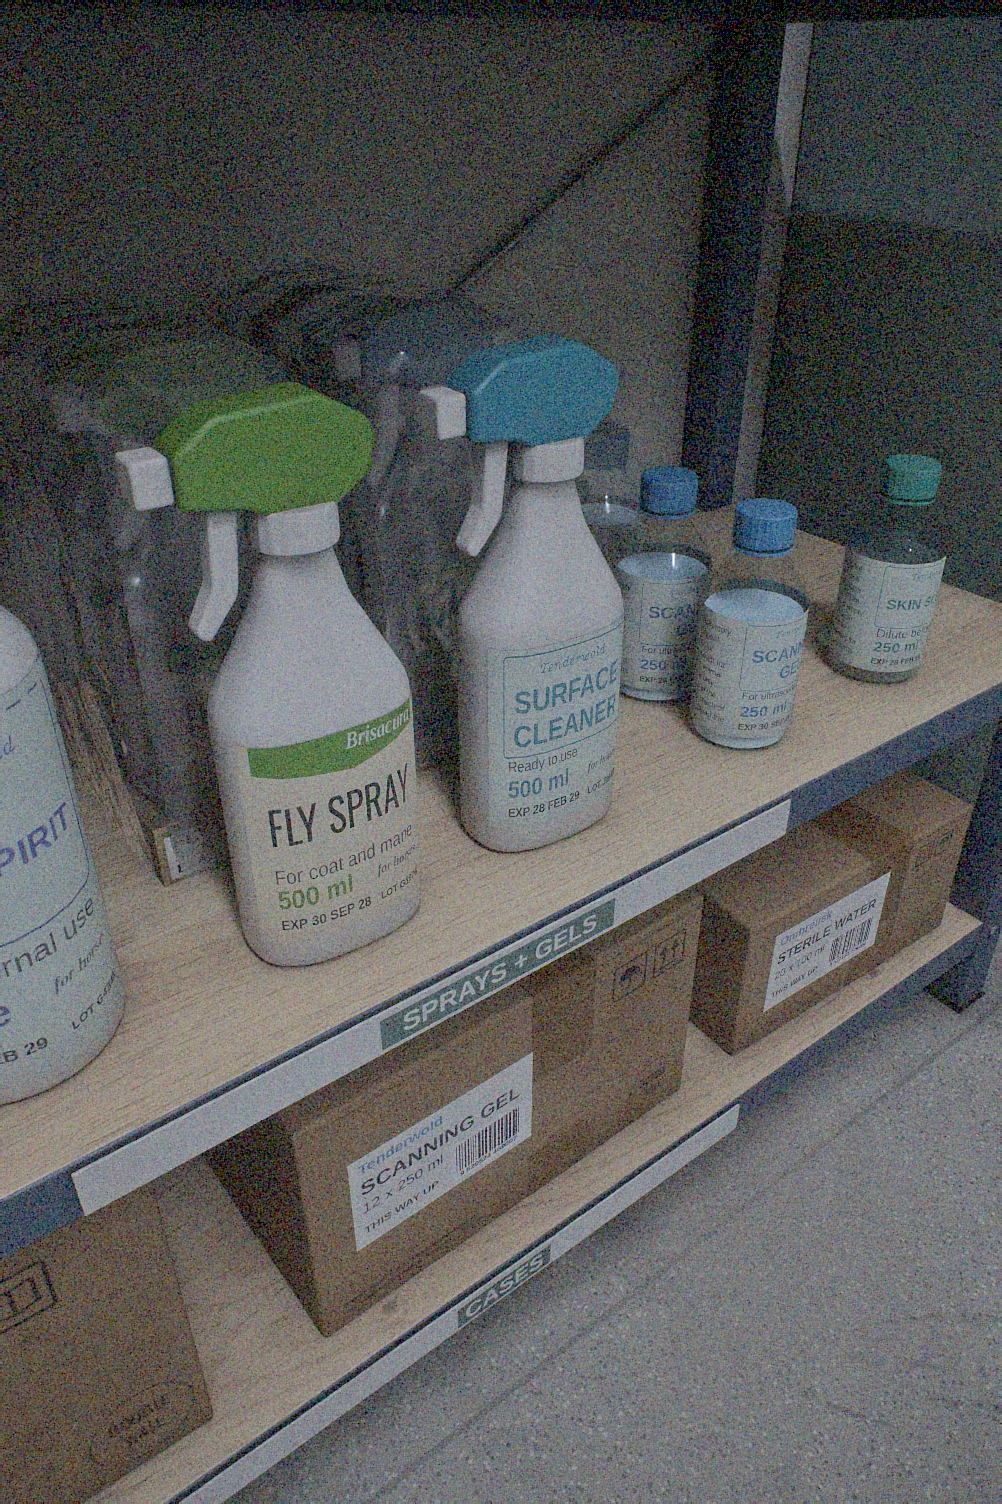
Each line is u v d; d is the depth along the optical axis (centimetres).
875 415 94.8
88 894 42.2
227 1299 62.2
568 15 73.0
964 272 84.6
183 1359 53.0
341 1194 55.4
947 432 90.0
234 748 43.0
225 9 61.8
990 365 85.3
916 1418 66.3
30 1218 40.3
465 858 56.1
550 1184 68.6
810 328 97.2
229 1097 43.6
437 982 49.1
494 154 75.7
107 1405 51.1
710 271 90.4
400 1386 67.8
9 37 56.3
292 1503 62.3
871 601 68.8
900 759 67.8
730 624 60.6
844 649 71.6
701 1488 63.0
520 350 45.3
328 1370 58.8
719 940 74.3
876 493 97.3
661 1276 74.0
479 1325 71.1
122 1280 48.1
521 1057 60.6
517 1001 58.6
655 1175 70.7
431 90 71.1
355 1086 53.7
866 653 70.5
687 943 67.0
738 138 84.2
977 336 85.4
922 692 71.0
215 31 61.9
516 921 51.9
